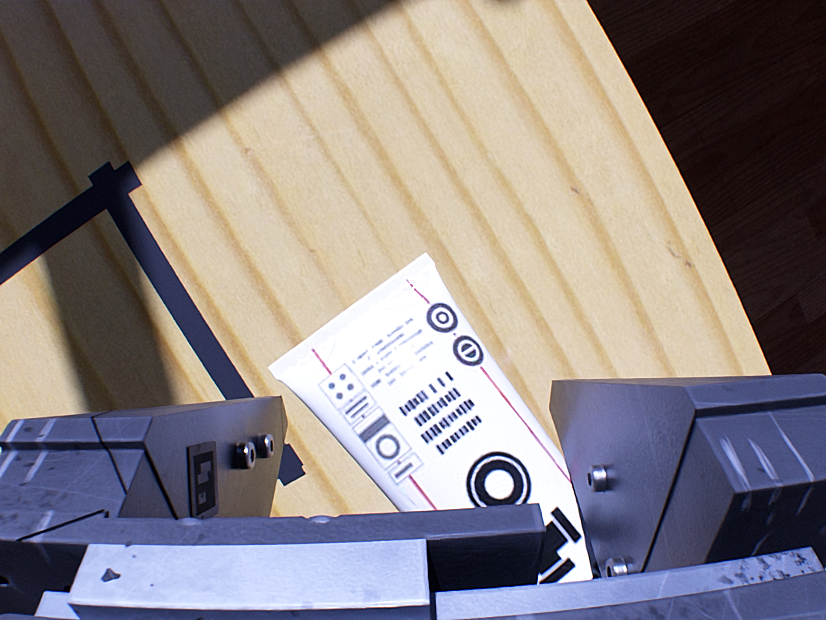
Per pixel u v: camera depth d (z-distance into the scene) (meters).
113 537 0.066
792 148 0.973
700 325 0.264
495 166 0.252
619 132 0.251
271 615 0.059
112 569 0.062
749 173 0.977
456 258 0.257
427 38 0.244
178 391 0.263
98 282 0.255
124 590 0.060
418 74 0.246
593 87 0.248
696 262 0.260
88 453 0.082
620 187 0.254
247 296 0.257
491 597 0.064
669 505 0.093
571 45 0.245
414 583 0.061
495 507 0.068
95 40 0.239
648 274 0.260
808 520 0.077
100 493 0.076
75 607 0.059
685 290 0.262
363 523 0.067
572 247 0.258
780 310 1.014
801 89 0.957
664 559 0.095
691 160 0.972
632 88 0.248
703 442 0.081
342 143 0.249
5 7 0.235
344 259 0.256
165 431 0.090
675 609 0.056
